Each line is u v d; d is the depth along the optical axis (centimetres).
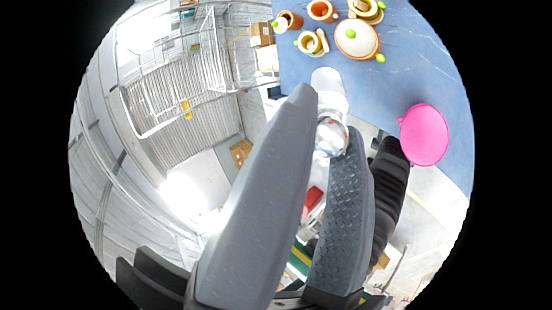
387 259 81.7
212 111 282.5
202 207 411.6
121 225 83.9
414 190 64.7
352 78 19.4
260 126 275.7
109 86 69.3
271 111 215.9
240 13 125.2
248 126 330.7
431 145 6.2
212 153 343.4
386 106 16.2
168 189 299.6
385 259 83.0
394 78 12.0
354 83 19.6
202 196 383.6
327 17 11.8
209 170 361.0
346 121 114.3
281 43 27.3
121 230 75.6
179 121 239.5
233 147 357.6
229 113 316.0
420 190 57.7
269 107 214.7
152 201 256.2
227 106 302.1
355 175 5.3
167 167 260.3
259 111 248.6
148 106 169.5
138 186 211.0
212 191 403.3
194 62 192.7
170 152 251.7
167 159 252.4
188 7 26.7
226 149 368.1
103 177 79.0
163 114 204.8
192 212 392.4
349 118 109.7
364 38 8.4
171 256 177.6
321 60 22.5
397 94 13.0
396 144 47.5
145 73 127.9
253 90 228.1
